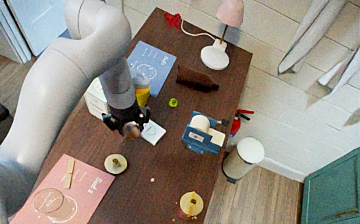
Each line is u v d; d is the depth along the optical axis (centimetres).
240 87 107.0
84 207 68.2
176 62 102.4
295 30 104.3
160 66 98.5
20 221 62.5
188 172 82.3
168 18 109.9
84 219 66.9
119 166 74.7
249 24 108.1
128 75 42.9
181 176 80.9
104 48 31.9
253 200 192.7
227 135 93.7
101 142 78.0
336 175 165.4
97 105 74.1
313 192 184.4
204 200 79.6
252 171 204.2
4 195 25.9
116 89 43.6
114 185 73.4
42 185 67.5
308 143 165.6
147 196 74.9
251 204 190.7
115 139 79.8
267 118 156.6
